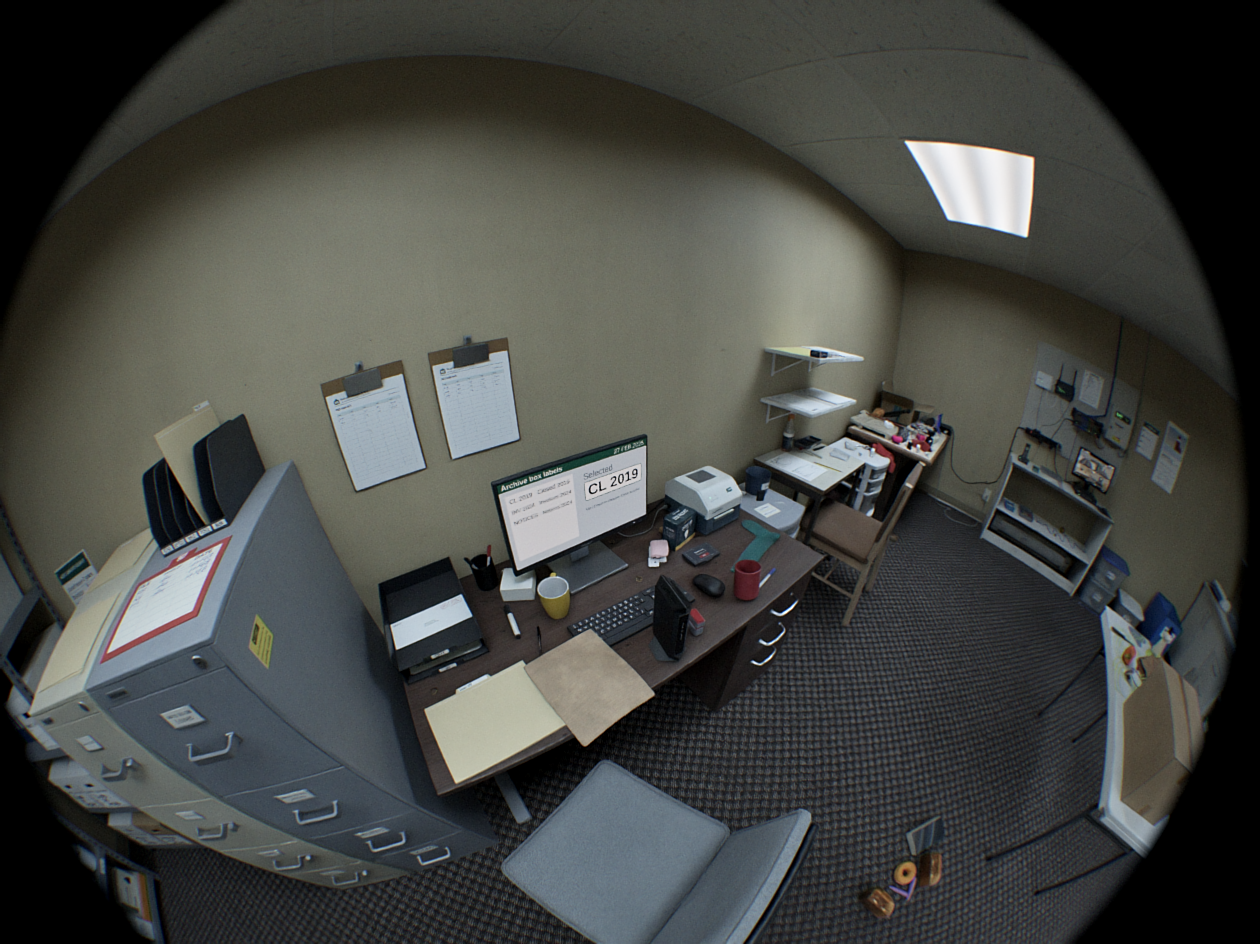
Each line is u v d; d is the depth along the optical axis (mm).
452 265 752
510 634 972
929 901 398
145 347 311
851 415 2489
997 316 1647
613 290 1034
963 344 2063
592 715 727
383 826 540
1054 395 1388
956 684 1216
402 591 1022
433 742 672
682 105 760
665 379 1311
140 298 241
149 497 320
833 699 1364
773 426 1861
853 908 528
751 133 937
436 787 576
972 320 1886
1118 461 883
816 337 1769
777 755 1189
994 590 1673
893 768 985
